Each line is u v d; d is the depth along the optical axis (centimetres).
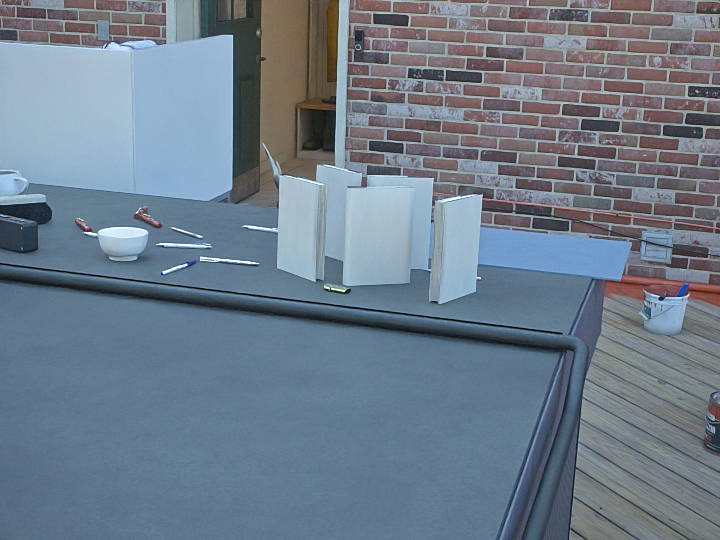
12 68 369.3
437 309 232.5
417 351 207.1
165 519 149.0
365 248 246.5
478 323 213.7
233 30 724.8
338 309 219.1
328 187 270.7
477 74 612.1
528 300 242.4
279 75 887.7
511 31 601.3
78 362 198.1
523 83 606.2
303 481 159.4
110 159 367.8
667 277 610.3
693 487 379.3
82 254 264.9
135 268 254.4
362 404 184.2
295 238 253.1
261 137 865.0
